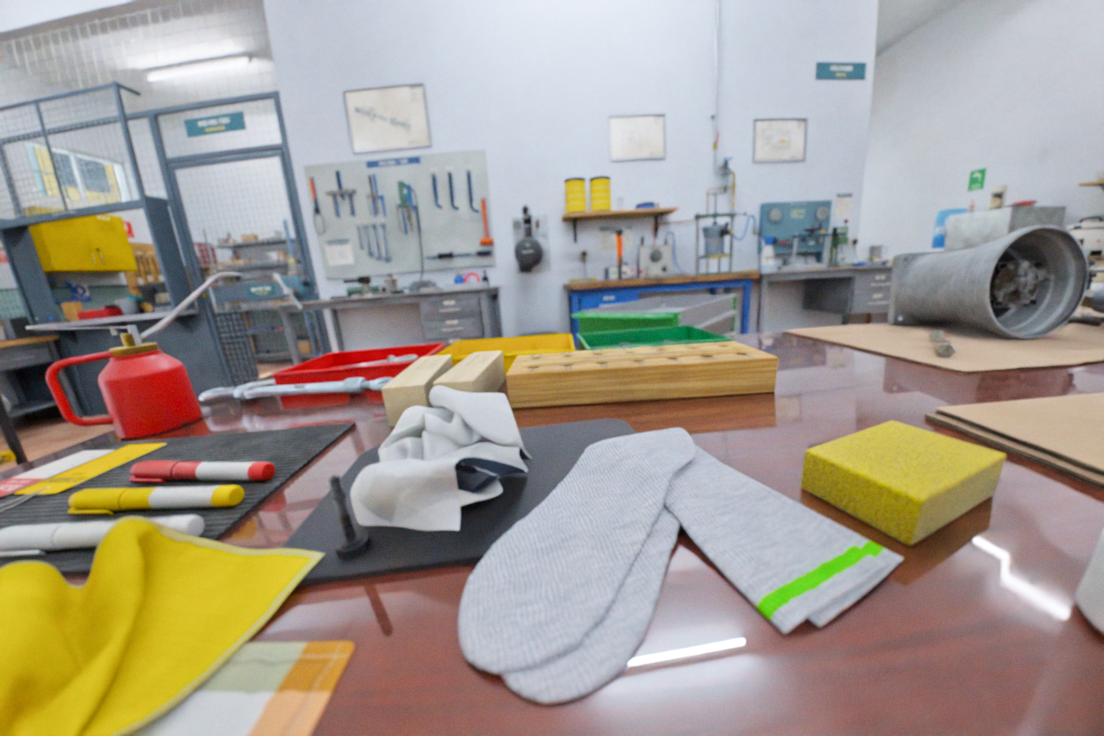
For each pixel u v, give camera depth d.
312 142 2.533
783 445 0.277
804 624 0.135
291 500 0.246
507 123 2.547
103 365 2.931
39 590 0.133
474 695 0.119
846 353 0.539
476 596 0.155
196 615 0.152
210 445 0.343
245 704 0.116
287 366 4.747
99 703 0.112
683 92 2.524
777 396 0.382
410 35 2.377
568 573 0.162
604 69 2.472
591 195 2.559
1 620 0.107
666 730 0.106
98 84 3.359
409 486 0.190
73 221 3.234
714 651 0.128
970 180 3.243
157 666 0.128
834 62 2.482
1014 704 0.098
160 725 0.109
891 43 3.787
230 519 0.222
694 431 0.314
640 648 0.132
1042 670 0.106
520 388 0.395
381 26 2.355
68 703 0.101
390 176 2.595
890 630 0.128
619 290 2.325
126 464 0.309
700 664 0.124
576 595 0.150
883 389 0.377
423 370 0.426
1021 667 0.108
